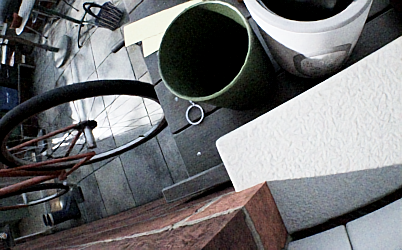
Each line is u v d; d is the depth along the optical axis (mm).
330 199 137
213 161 326
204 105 336
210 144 329
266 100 289
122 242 134
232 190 201
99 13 1641
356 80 130
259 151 166
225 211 115
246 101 236
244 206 109
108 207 1761
